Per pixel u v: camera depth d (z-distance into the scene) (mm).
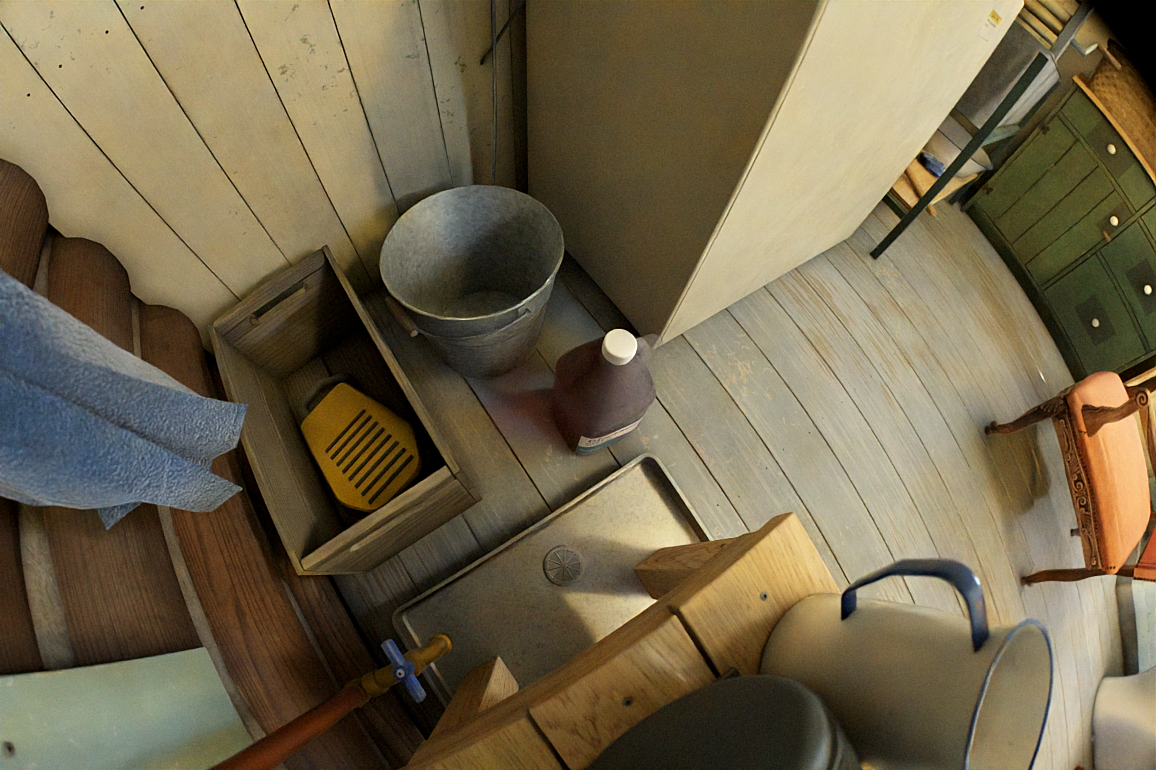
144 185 355
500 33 435
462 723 368
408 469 631
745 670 289
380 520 487
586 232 696
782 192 423
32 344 117
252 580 447
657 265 581
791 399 771
